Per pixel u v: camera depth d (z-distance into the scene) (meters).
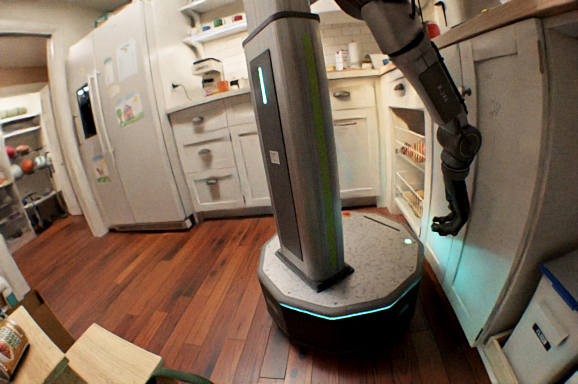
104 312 0.860
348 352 0.605
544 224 0.280
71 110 1.419
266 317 0.836
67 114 1.388
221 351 0.693
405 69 0.307
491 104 0.368
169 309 0.903
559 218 0.270
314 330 0.581
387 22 0.256
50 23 0.962
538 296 0.275
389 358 0.581
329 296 0.578
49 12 0.913
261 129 0.595
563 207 0.260
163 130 1.419
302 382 0.561
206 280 1.092
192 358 0.661
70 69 1.210
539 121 0.235
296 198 0.550
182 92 1.634
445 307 0.700
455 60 0.452
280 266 0.733
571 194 0.248
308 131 0.475
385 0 0.238
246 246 1.358
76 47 1.135
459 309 0.543
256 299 0.938
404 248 0.705
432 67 0.291
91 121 1.474
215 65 1.597
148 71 1.227
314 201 0.530
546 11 0.138
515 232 0.327
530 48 0.205
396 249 0.710
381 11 0.250
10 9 0.523
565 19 0.119
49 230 2.170
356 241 0.797
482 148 0.435
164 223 1.667
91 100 1.243
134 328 0.783
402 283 0.567
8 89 1.345
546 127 0.231
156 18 1.214
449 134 0.373
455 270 0.591
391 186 1.383
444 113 0.335
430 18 1.075
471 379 0.417
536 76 0.215
